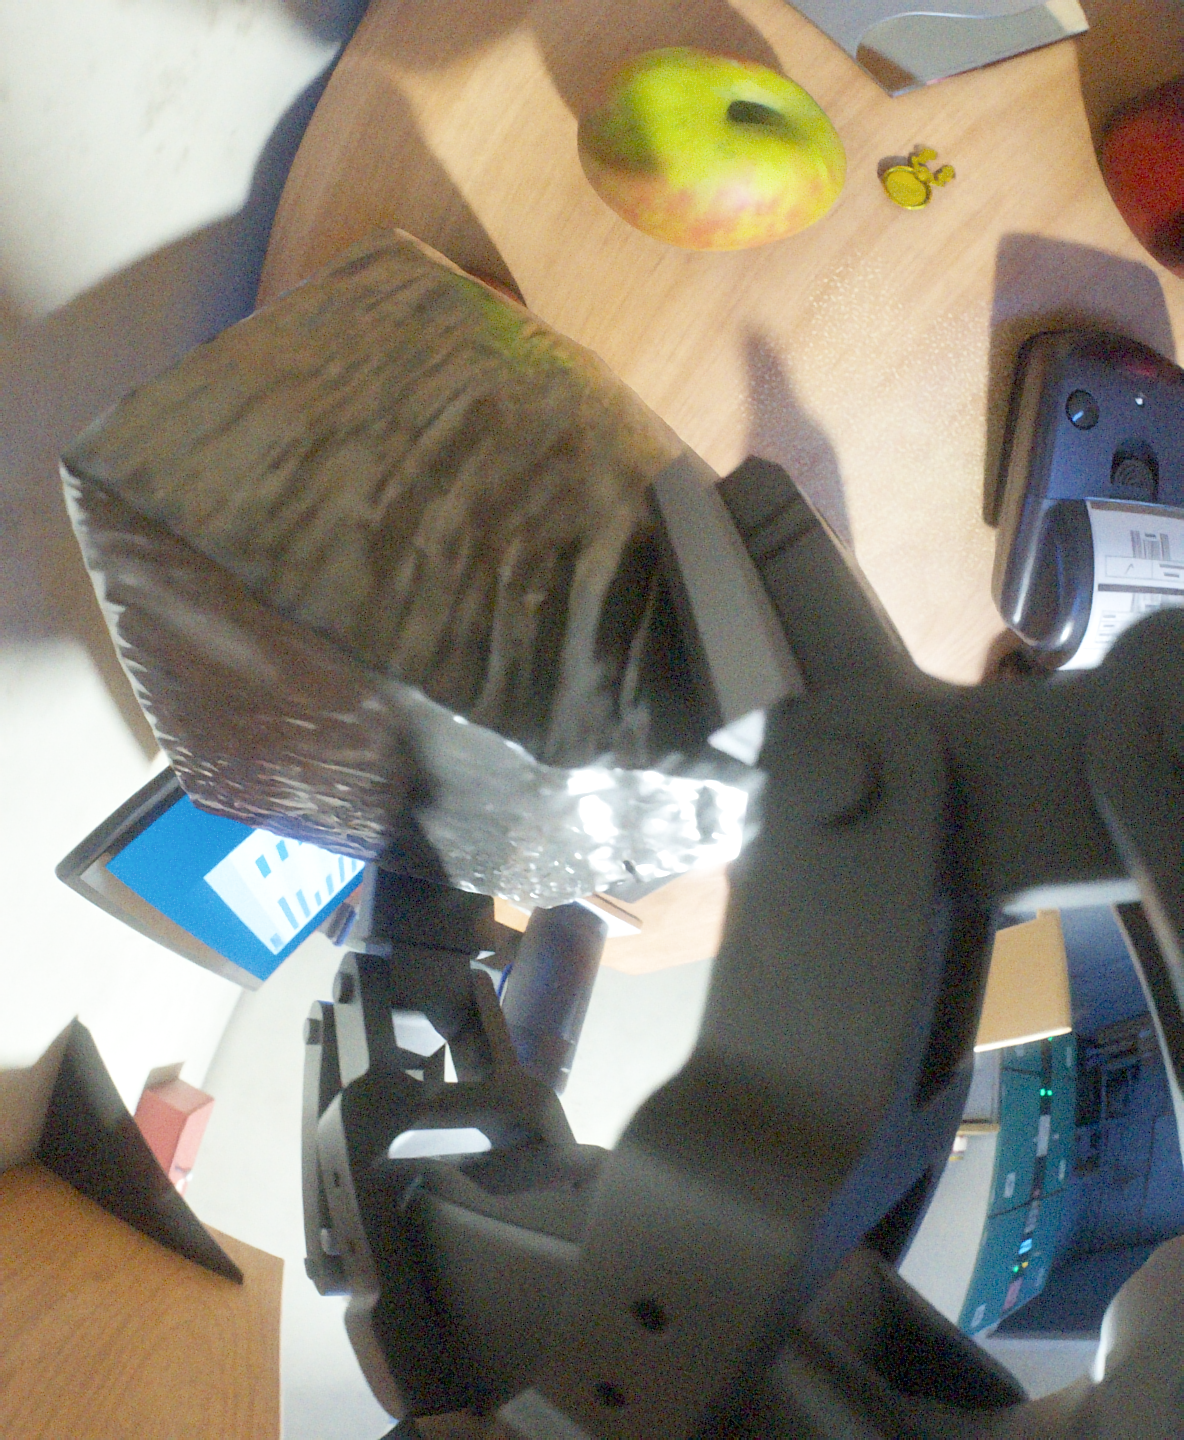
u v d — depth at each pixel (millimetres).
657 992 1515
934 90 55
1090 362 97
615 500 64
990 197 84
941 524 191
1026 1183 1098
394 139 110
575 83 90
